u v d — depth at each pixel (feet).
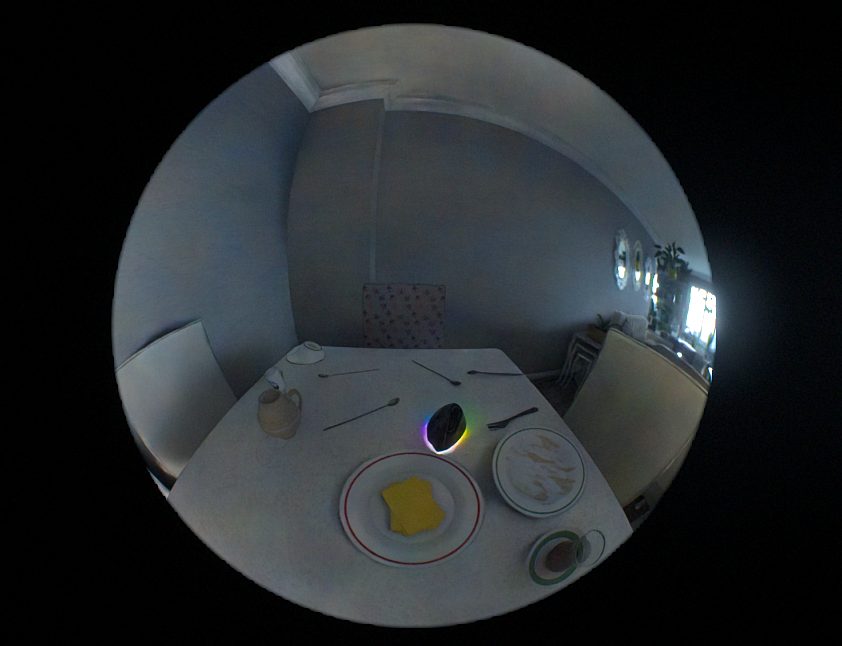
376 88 1.573
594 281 4.208
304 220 3.066
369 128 2.315
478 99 1.849
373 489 0.639
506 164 3.100
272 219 2.497
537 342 4.914
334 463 0.772
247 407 0.980
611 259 3.864
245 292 2.172
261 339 2.662
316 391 1.371
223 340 1.693
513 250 3.973
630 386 0.747
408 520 0.471
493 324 4.656
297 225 3.088
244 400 1.038
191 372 0.848
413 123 2.671
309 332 3.965
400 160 3.144
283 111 1.073
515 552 0.233
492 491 0.614
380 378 1.645
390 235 3.837
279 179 2.233
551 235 3.774
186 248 0.787
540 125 2.035
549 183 3.179
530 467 0.689
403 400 1.372
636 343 0.775
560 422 0.974
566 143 2.189
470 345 4.848
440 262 4.085
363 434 1.019
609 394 0.992
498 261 4.079
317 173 2.678
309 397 1.284
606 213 3.217
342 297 3.713
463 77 1.111
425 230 3.817
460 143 2.930
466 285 4.285
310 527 0.359
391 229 3.788
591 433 1.051
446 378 1.639
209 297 1.378
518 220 3.685
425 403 1.344
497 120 2.410
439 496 0.618
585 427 1.172
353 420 1.127
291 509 0.415
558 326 4.753
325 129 2.178
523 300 4.438
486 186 3.393
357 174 2.790
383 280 4.197
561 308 4.541
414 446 0.955
